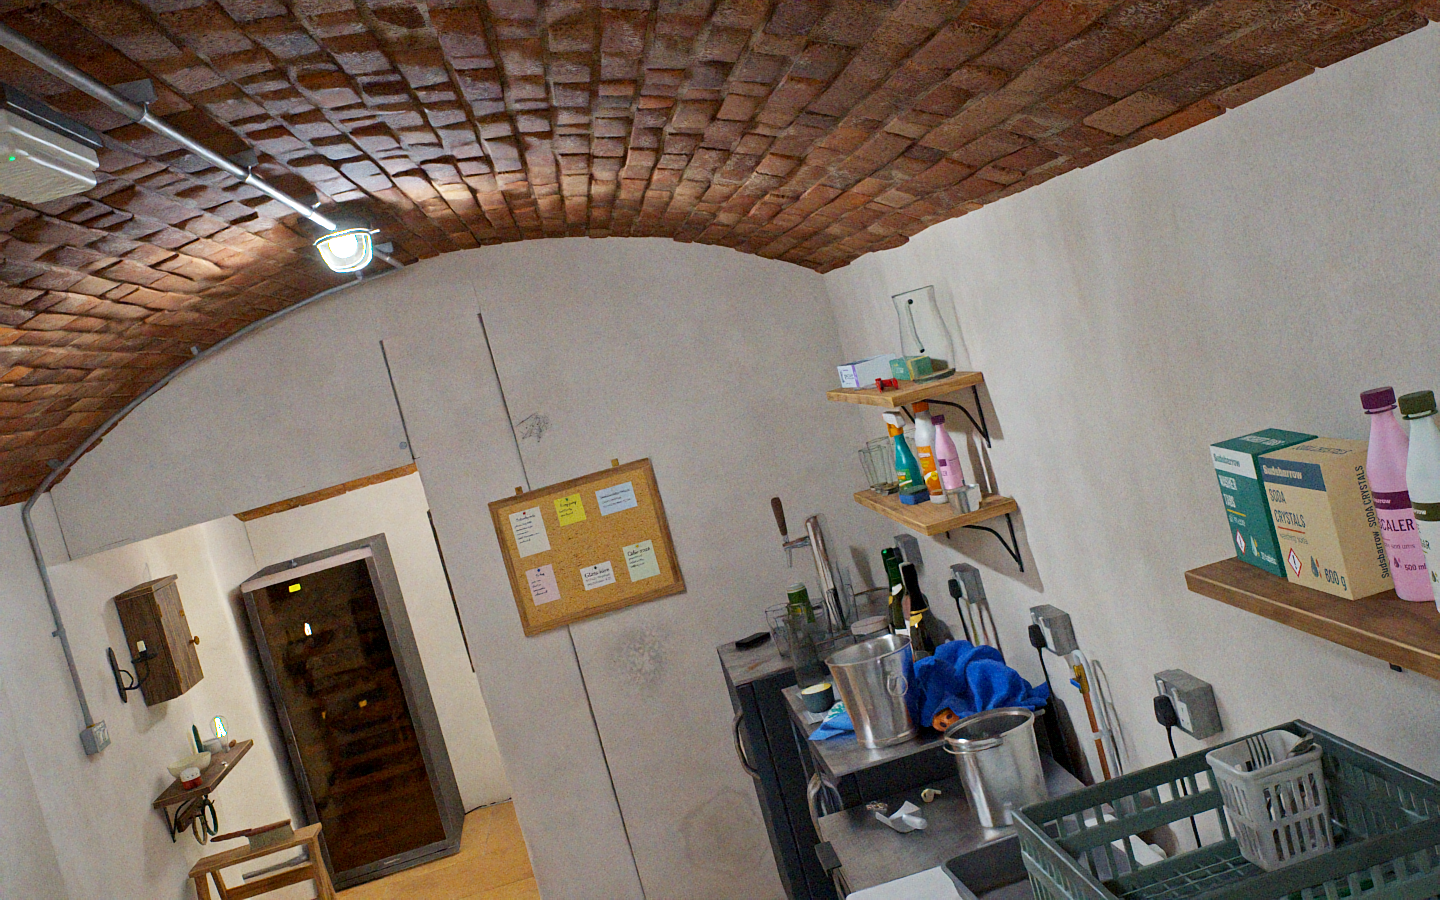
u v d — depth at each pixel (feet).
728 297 16.833
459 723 24.699
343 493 24.348
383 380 16.554
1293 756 5.992
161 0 5.240
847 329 16.351
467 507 16.690
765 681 14.895
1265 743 5.945
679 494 16.876
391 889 21.779
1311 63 5.482
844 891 10.495
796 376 16.932
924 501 12.548
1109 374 8.612
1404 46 4.969
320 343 16.481
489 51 6.750
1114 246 7.995
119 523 16.380
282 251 12.482
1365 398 5.079
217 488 16.452
